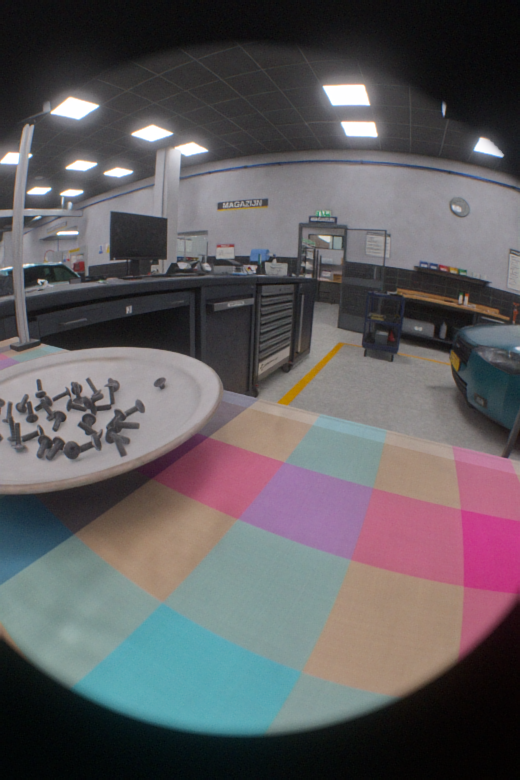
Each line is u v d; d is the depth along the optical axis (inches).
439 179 161.47
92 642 3.57
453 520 6.42
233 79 102.70
